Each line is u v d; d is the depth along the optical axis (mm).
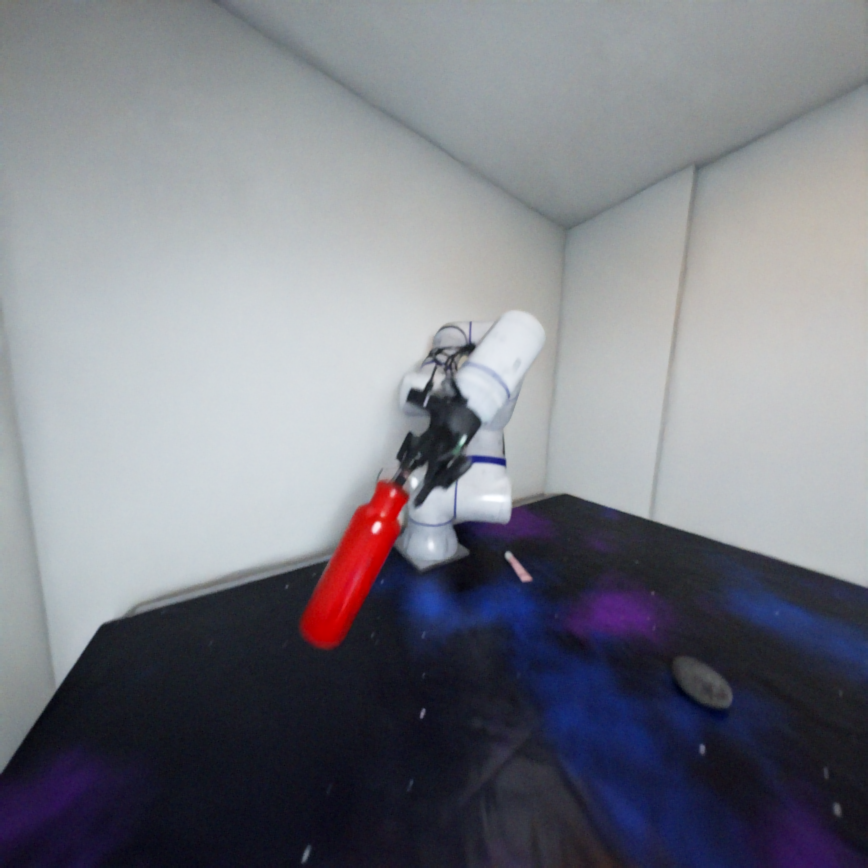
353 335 1082
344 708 460
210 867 301
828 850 326
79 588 756
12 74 610
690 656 577
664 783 380
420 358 1259
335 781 372
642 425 1420
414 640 595
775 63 864
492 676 522
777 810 358
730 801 364
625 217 1451
